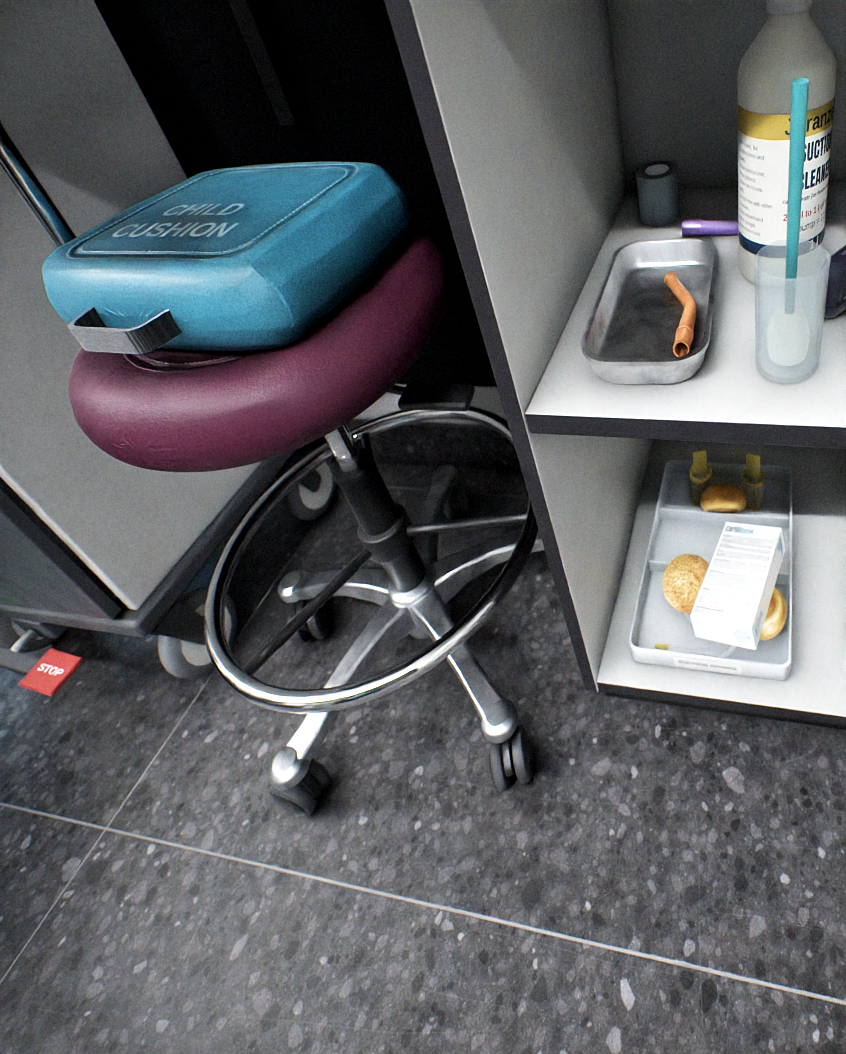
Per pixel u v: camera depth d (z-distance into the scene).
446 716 0.890
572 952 0.681
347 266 0.547
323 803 0.824
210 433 0.495
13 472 0.689
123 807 0.852
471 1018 0.651
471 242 0.427
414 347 0.591
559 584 0.653
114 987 0.707
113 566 0.797
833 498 0.929
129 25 0.854
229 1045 0.659
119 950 0.732
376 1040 0.648
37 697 0.994
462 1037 0.641
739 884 0.707
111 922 0.754
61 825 0.844
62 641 1.068
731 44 0.709
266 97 0.878
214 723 0.925
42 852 0.822
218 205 0.556
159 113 0.926
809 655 0.758
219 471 0.945
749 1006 0.632
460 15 0.395
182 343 0.511
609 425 0.506
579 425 0.513
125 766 0.894
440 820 0.792
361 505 0.769
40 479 0.714
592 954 0.677
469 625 0.694
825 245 0.661
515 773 0.787
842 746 0.799
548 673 0.919
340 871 0.764
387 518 0.799
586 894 0.717
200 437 0.496
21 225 0.688
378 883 0.750
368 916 0.727
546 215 0.552
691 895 0.705
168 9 0.831
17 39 0.678
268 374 0.503
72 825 0.843
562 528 0.624
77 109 0.738
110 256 0.513
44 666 0.856
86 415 0.516
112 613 0.815
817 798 0.760
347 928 0.721
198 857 0.795
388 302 0.572
